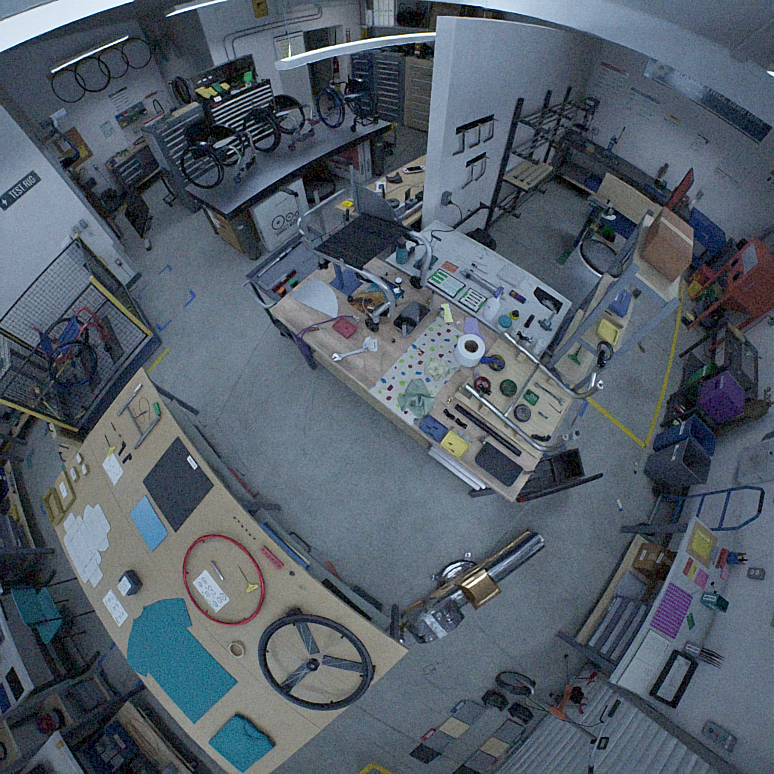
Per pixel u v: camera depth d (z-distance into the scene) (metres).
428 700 1.638
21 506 1.746
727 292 2.427
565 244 3.497
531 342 1.788
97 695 1.180
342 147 2.966
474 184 2.425
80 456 1.461
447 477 2.402
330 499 2.311
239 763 0.791
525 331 1.774
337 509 2.283
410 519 2.269
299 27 2.779
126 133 3.417
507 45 1.278
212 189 2.644
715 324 3.109
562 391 1.711
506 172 2.787
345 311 1.906
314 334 1.840
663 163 2.900
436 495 2.345
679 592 1.200
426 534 2.224
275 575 1.339
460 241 2.176
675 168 2.815
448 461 1.825
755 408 1.619
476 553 2.164
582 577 2.043
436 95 1.382
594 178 3.799
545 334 1.880
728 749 0.490
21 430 2.283
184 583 1.236
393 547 2.180
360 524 2.244
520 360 1.755
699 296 3.278
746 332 2.323
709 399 1.929
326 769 1.295
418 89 3.867
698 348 2.981
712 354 2.921
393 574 2.095
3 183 1.176
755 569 1.015
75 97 2.281
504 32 1.163
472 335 1.733
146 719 1.212
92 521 1.315
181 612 1.180
